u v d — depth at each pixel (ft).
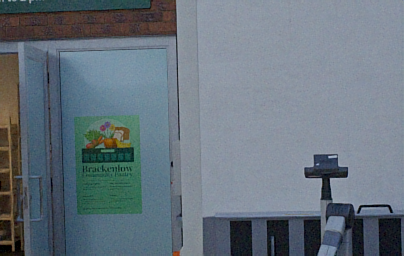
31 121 17.235
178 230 18.939
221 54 12.696
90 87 19.126
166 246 19.077
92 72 19.114
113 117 19.095
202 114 12.743
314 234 12.206
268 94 12.653
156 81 18.998
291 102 12.628
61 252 19.183
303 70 12.601
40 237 17.881
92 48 19.040
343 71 12.553
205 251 12.395
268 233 12.260
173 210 18.939
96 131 19.135
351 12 12.521
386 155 12.533
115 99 19.086
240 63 12.676
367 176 12.564
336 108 12.575
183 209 12.794
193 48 12.719
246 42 12.660
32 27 18.831
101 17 18.700
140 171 19.076
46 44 19.078
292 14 12.593
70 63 19.150
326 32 12.559
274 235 12.254
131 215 19.124
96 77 19.109
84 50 19.058
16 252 29.740
